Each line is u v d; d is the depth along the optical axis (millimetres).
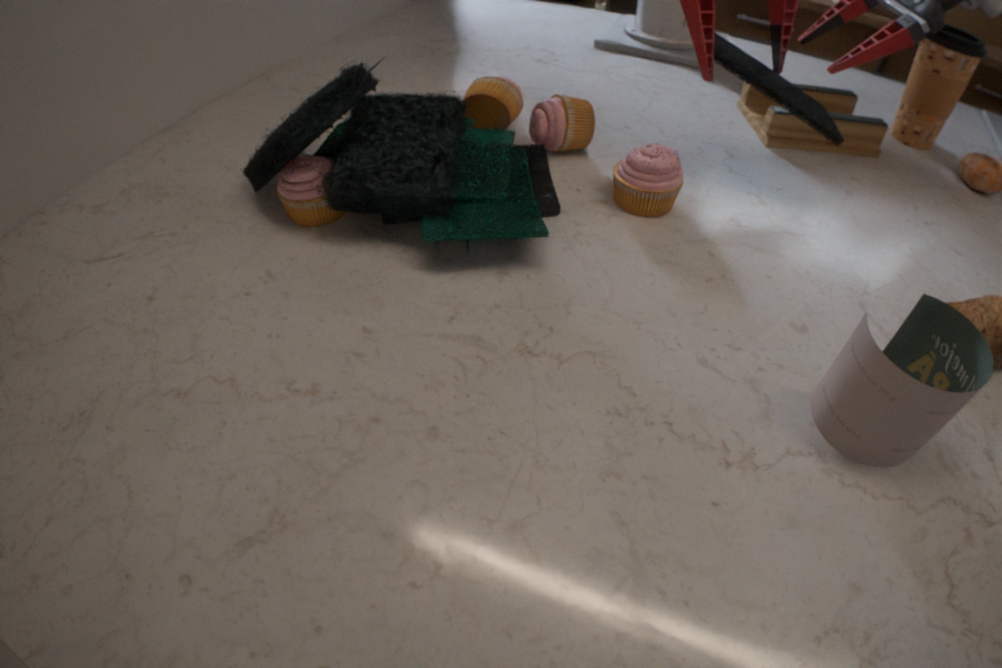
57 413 358
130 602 273
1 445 337
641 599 286
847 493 325
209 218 512
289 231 496
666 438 355
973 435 350
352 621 276
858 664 253
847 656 257
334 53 799
